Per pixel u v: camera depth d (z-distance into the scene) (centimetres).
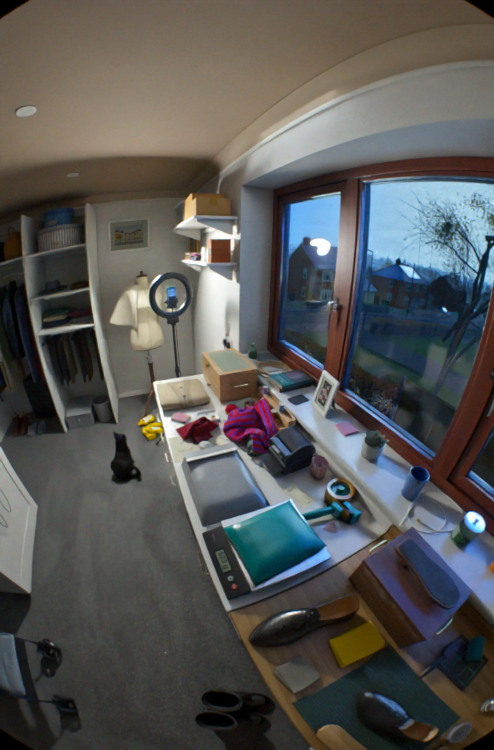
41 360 204.0
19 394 252.4
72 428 249.7
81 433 245.1
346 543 71.0
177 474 98.6
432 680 20.8
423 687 19.8
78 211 205.6
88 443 232.8
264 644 41.8
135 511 170.9
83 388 288.9
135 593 113.3
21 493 130.7
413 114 35.7
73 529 145.4
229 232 151.6
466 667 18.9
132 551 140.4
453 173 48.2
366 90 41.9
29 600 83.8
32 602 83.6
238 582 58.2
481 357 58.0
